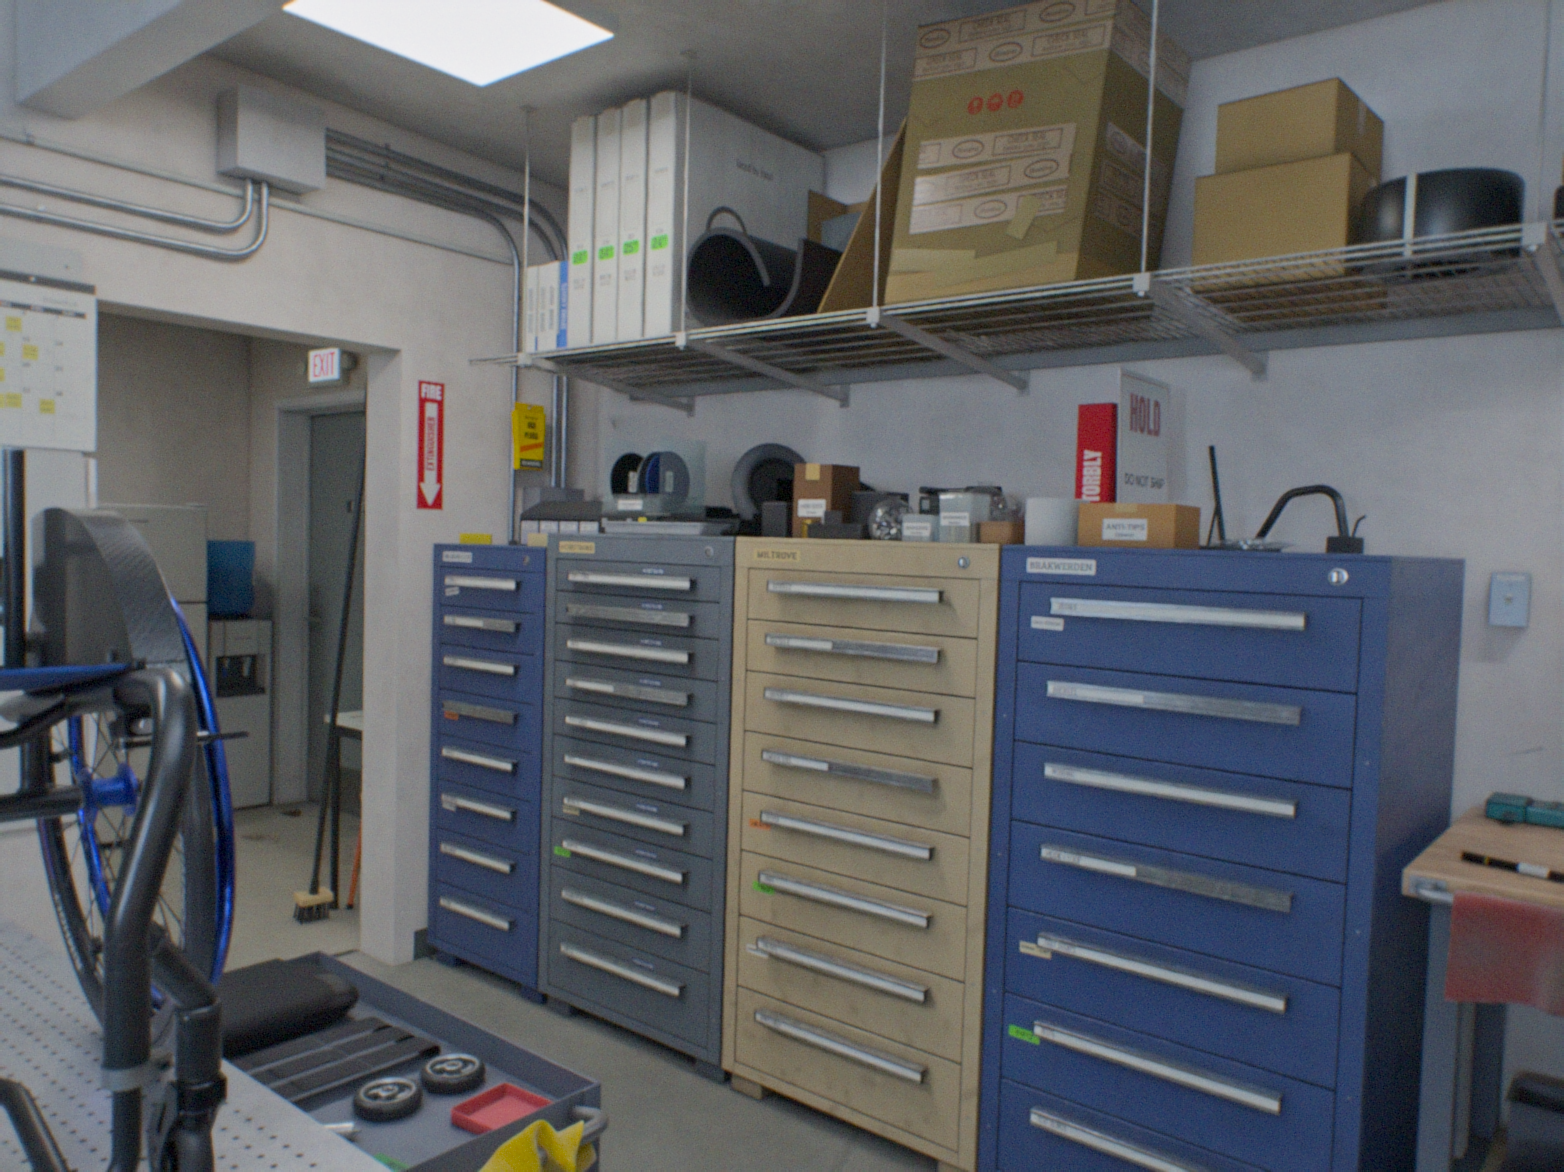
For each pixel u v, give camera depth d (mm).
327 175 3494
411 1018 2039
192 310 3212
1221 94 2886
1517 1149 2328
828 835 2750
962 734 2544
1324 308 2567
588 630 3324
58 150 2923
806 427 3739
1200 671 2210
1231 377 2883
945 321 2843
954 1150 2584
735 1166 2657
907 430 3494
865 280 2896
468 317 3906
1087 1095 2372
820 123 3454
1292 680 2104
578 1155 1617
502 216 3990
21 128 2873
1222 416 2898
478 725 3665
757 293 3346
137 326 5657
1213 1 2628
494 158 3907
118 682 992
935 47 2622
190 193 3191
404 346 3725
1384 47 2651
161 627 1091
